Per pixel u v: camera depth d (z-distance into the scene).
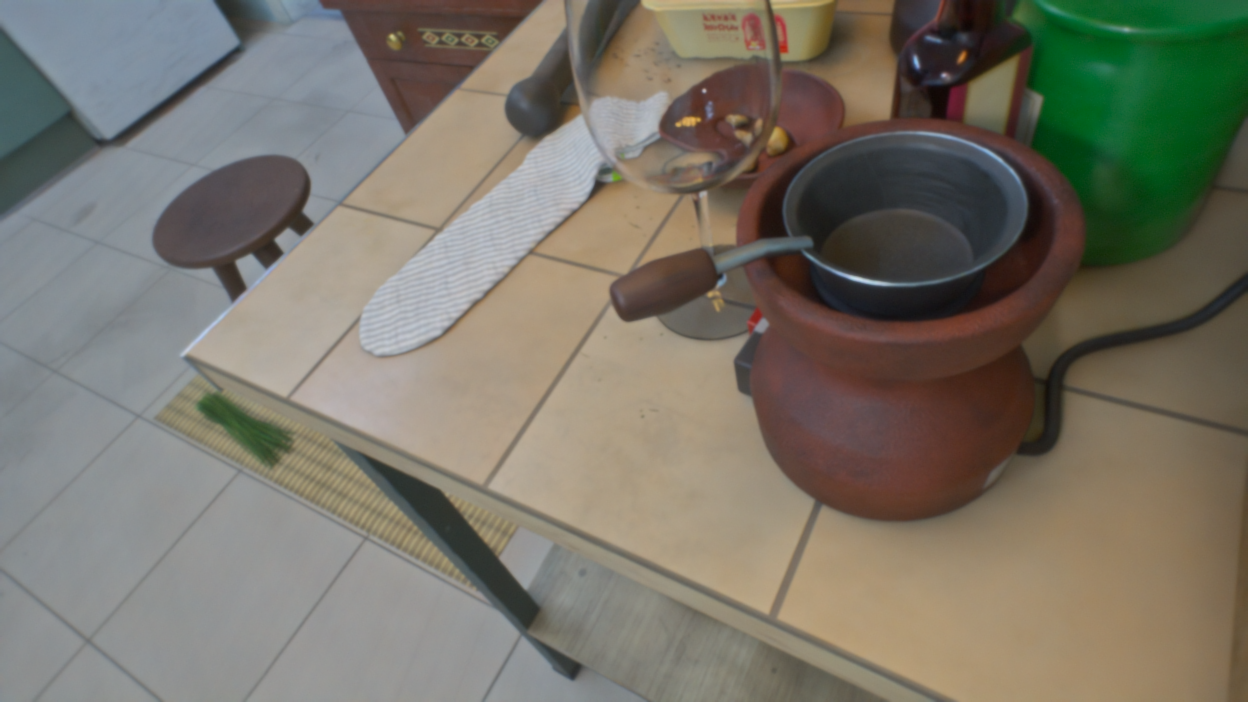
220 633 1.157
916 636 0.279
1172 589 0.271
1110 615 0.270
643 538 0.327
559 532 0.352
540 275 0.451
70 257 1.957
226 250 1.229
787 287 0.241
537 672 1.014
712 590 0.306
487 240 0.477
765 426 0.315
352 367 0.435
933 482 0.280
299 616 1.146
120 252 1.922
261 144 2.130
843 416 0.286
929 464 0.278
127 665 1.158
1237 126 0.315
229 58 2.565
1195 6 0.278
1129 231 0.347
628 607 0.839
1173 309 0.343
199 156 2.162
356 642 1.099
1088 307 0.354
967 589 0.285
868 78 0.506
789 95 0.483
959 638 0.275
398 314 0.449
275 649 1.120
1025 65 0.303
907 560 0.297
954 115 0.301
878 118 0.477
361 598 1.143
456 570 1.133
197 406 1.486
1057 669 0.262
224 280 1.420
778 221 0.285
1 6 1.964
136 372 1.603
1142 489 0.295
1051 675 0.262
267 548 1.239
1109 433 0.312
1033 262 0.252
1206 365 0.323
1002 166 0.248
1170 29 0.275
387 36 1.510
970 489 0.289
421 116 1.712
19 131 2.095
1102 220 0.345
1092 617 0.270
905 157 0.270
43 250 2.009
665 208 0.466
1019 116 0.324
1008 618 0.276
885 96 0.490
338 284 0.488
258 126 2.204
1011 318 0.215
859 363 0.235
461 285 0.455
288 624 1.141
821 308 0.232
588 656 0.814
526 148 0.542
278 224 1.254
